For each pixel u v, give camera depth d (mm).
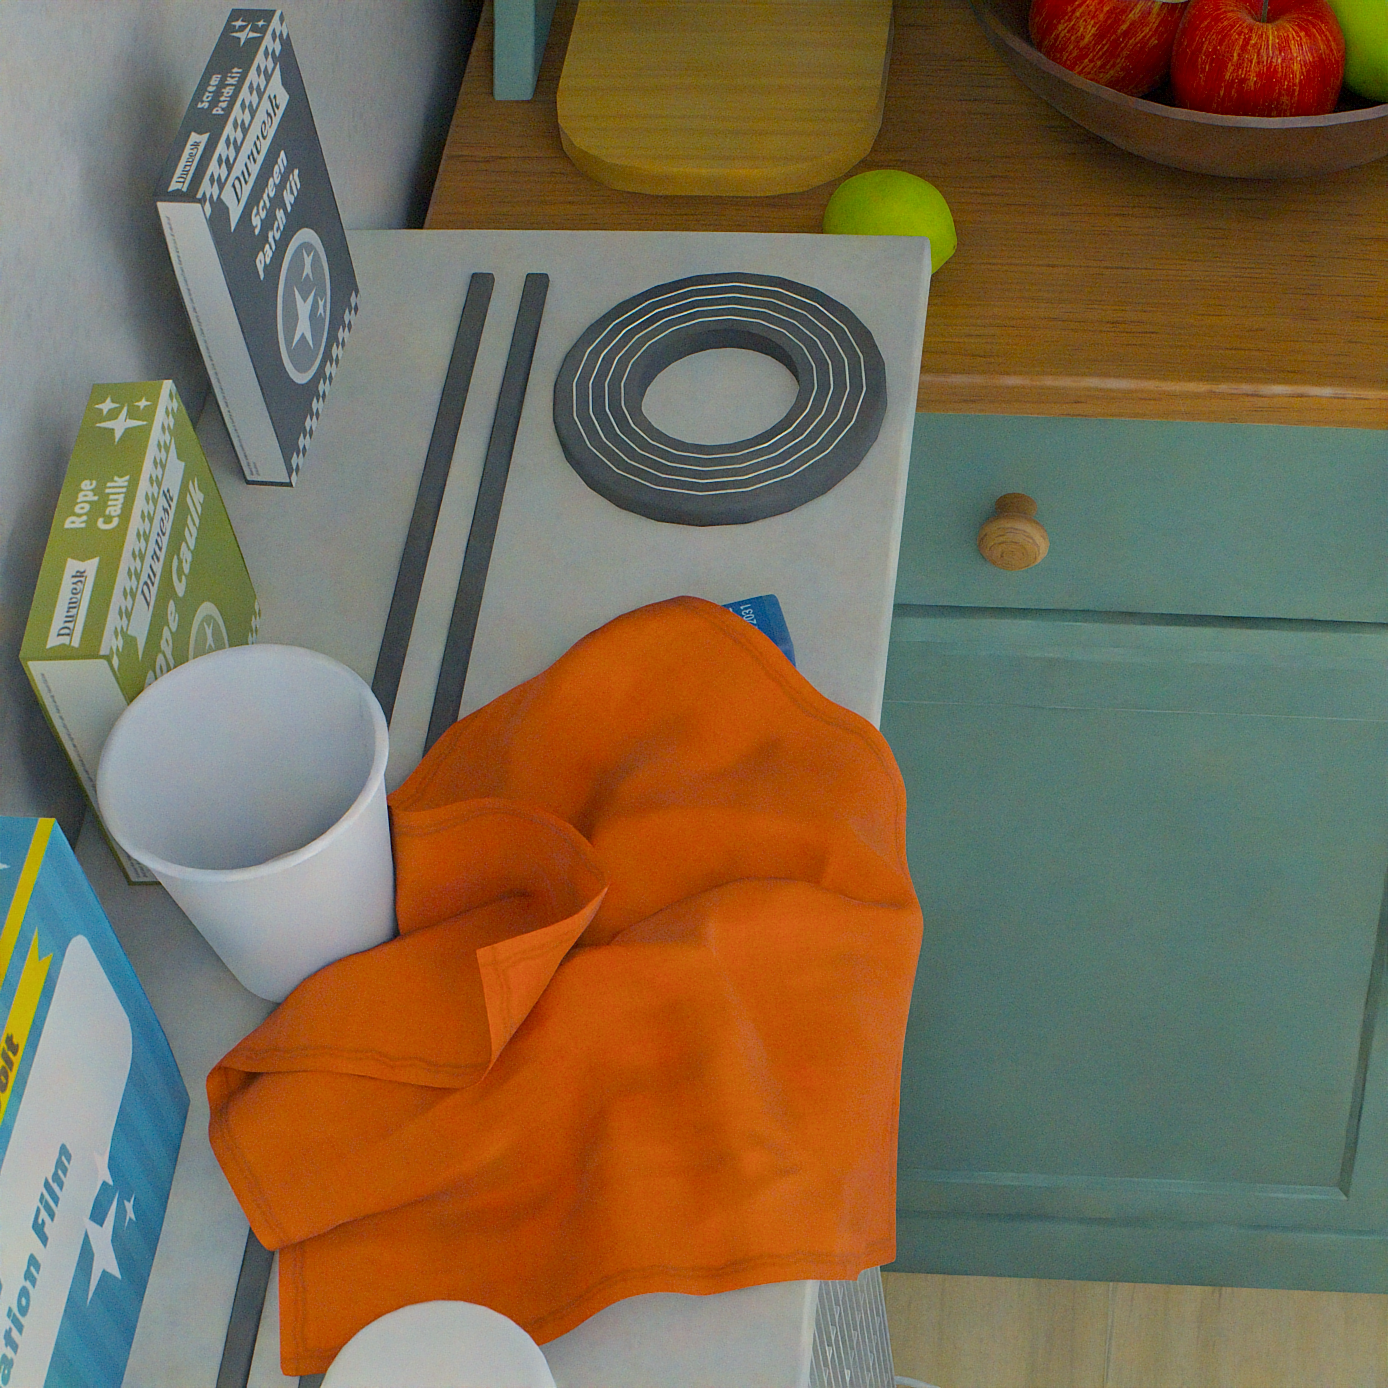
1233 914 1613
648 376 1053
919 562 1359
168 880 852
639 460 1026
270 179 969
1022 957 1663
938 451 1291
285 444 1022
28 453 900
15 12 856
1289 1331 2009
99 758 890
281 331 1001
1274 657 1410
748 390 1055
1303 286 1243
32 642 850
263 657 876
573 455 1028
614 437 1031
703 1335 872
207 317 961
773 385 1056
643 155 1266
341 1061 884
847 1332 1636
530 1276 876
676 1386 864
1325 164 1206
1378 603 1366
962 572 1364
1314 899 1595
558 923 867
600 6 1317
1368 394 1214
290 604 1010
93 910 814
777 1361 868
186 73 1013
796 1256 877
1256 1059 1746
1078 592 1372
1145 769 1501
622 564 1016
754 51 1299
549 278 1085
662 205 1273
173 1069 892
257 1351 871
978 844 1568
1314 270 1248
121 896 951
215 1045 923
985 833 1558
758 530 1022
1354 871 1570
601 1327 874
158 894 951
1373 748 1474
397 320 1076
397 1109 888
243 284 960
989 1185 1892
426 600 1009
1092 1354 2003
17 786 911
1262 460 1285
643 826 928
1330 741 1471
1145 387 1218
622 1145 873
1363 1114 1785
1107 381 1218
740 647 972
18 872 773
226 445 1047
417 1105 889
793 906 915
